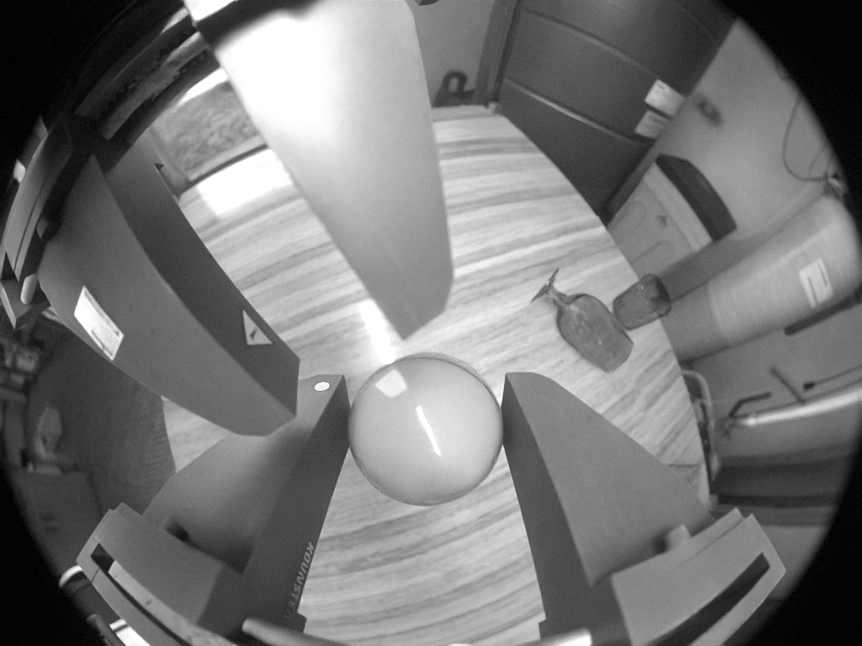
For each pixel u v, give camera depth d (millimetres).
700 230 581
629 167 715
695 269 1047
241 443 56
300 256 426
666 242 762
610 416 381
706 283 667
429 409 70
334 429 78
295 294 405
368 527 311
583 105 526
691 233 624
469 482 71
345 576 281
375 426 72
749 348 776
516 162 545
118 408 871
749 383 790
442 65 1230
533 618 264
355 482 330
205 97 2021
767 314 386
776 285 327
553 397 74
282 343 67
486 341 404
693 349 751
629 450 50
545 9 305
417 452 67
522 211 492
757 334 455
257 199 463
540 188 522
